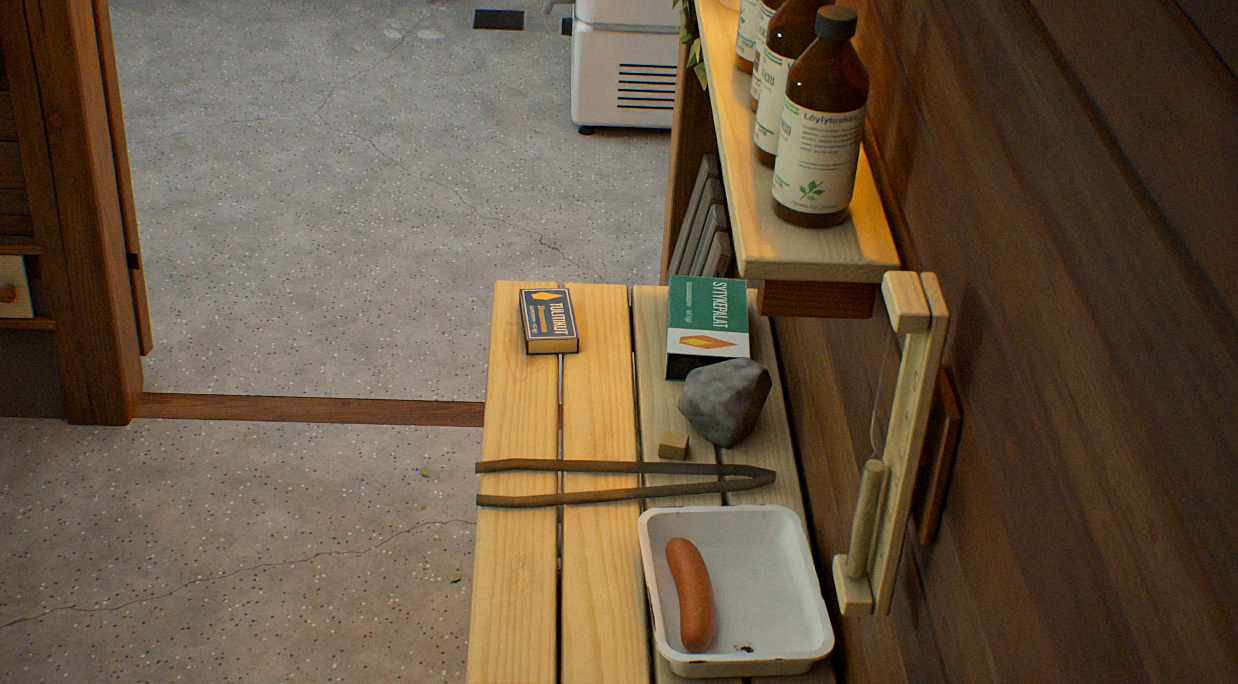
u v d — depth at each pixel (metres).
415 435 3.045
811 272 1.324
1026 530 0.989
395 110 4.151
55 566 2.699
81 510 2.818
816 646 1.546
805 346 1.809
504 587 1.616
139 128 3.991
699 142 2.710
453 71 4.361
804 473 1.798
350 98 4.193
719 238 2.481
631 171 3.952
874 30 1.486
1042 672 0.950
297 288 3.438
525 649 1.547
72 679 2.496
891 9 1.416
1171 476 0.768
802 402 1.817
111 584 2.672
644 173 3.948
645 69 3.975
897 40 1.389
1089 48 0.902
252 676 2.522
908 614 1.285
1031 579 0.976
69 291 2.843
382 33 4.538
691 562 1.606
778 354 2.005
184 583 2.683
